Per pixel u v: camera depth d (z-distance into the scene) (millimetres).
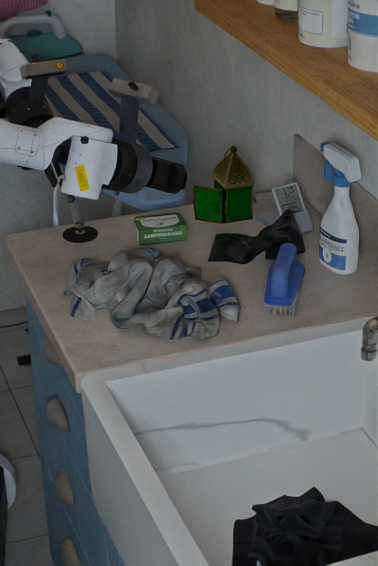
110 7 3531
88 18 3523
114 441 1723
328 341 1978
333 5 1867
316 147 2374
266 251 2230
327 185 2329
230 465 1998
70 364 1909
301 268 2103
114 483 1763
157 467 1970
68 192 1978
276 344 1952
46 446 2468
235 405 1969
